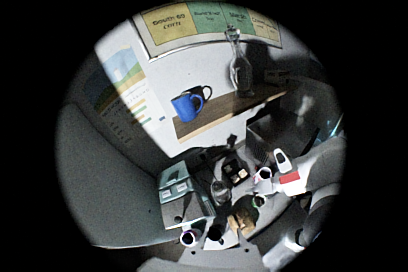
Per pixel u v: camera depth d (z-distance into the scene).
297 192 0.110
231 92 0.423
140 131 0.393
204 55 0.274
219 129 0.579
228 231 0.381
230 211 0.467
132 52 0.167
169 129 0.454
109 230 0.121
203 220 0.446
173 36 0.176
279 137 0.381
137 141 0.417
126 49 0.146
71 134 0.114
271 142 0.383
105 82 0.184
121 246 0.112
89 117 0.217
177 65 0.275
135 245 0.159
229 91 0.430
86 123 0.192
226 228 0.398
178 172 0.438
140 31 0.114
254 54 0.302
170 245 0.899
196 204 0.311
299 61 0.343
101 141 0.269
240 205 0.471
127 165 0.398
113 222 0.155
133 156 0.458
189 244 0.295
